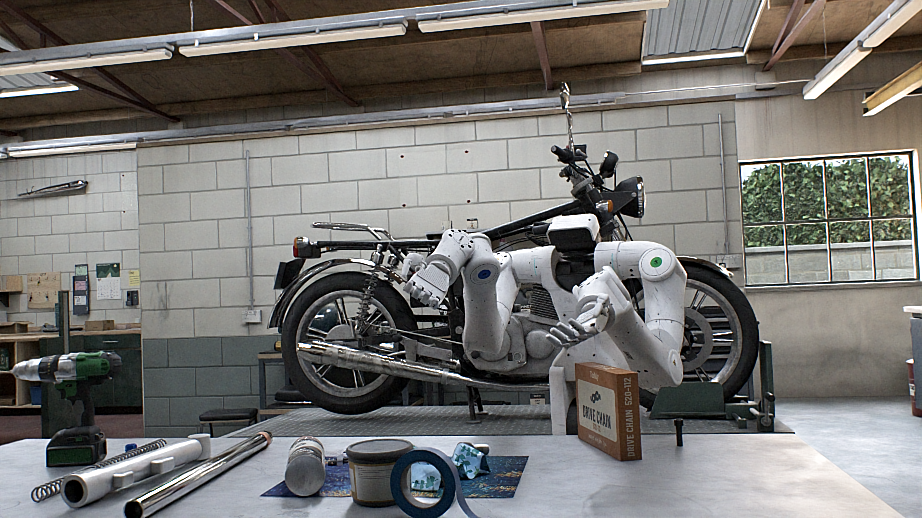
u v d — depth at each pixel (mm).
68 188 8984
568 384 2122
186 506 1240
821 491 1174
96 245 9004
